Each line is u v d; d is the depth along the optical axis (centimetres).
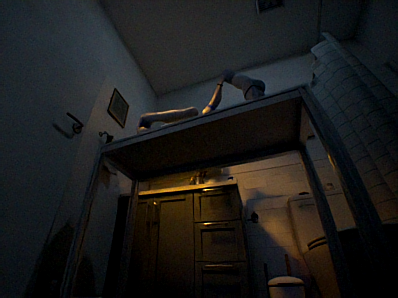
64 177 98.0
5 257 64.9
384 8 142.5
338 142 47.3
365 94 100.4
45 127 95.3
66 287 67.8
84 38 139.4
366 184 108.2
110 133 175.4
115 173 157.0
